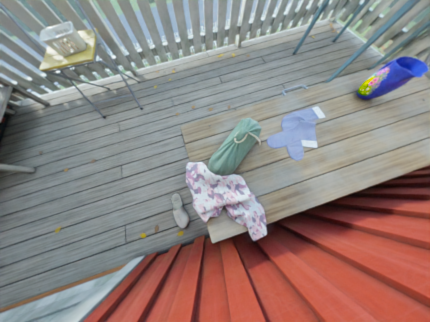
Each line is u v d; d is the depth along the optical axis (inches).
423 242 9.91
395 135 16.32
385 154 15.51
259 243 17.28
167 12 36.14
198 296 12.72
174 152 36.97
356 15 42.59
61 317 18.53
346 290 8.91
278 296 10.07
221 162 12.10
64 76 31.26
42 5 28.81
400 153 15.45
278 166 15.73
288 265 11.87
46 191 34.89
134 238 29.56
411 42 38.84
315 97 19.21
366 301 7.95
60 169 37.08
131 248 28.87
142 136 39.59
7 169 32.15
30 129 43.14
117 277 21.18
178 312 10.79
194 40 44.77
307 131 17.03
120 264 27.90
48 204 33.57
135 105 44.37
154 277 17.59
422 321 6.42
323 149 16.19
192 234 29.19
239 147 11.74
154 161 36.30
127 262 27.96
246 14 42.43
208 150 17.05
